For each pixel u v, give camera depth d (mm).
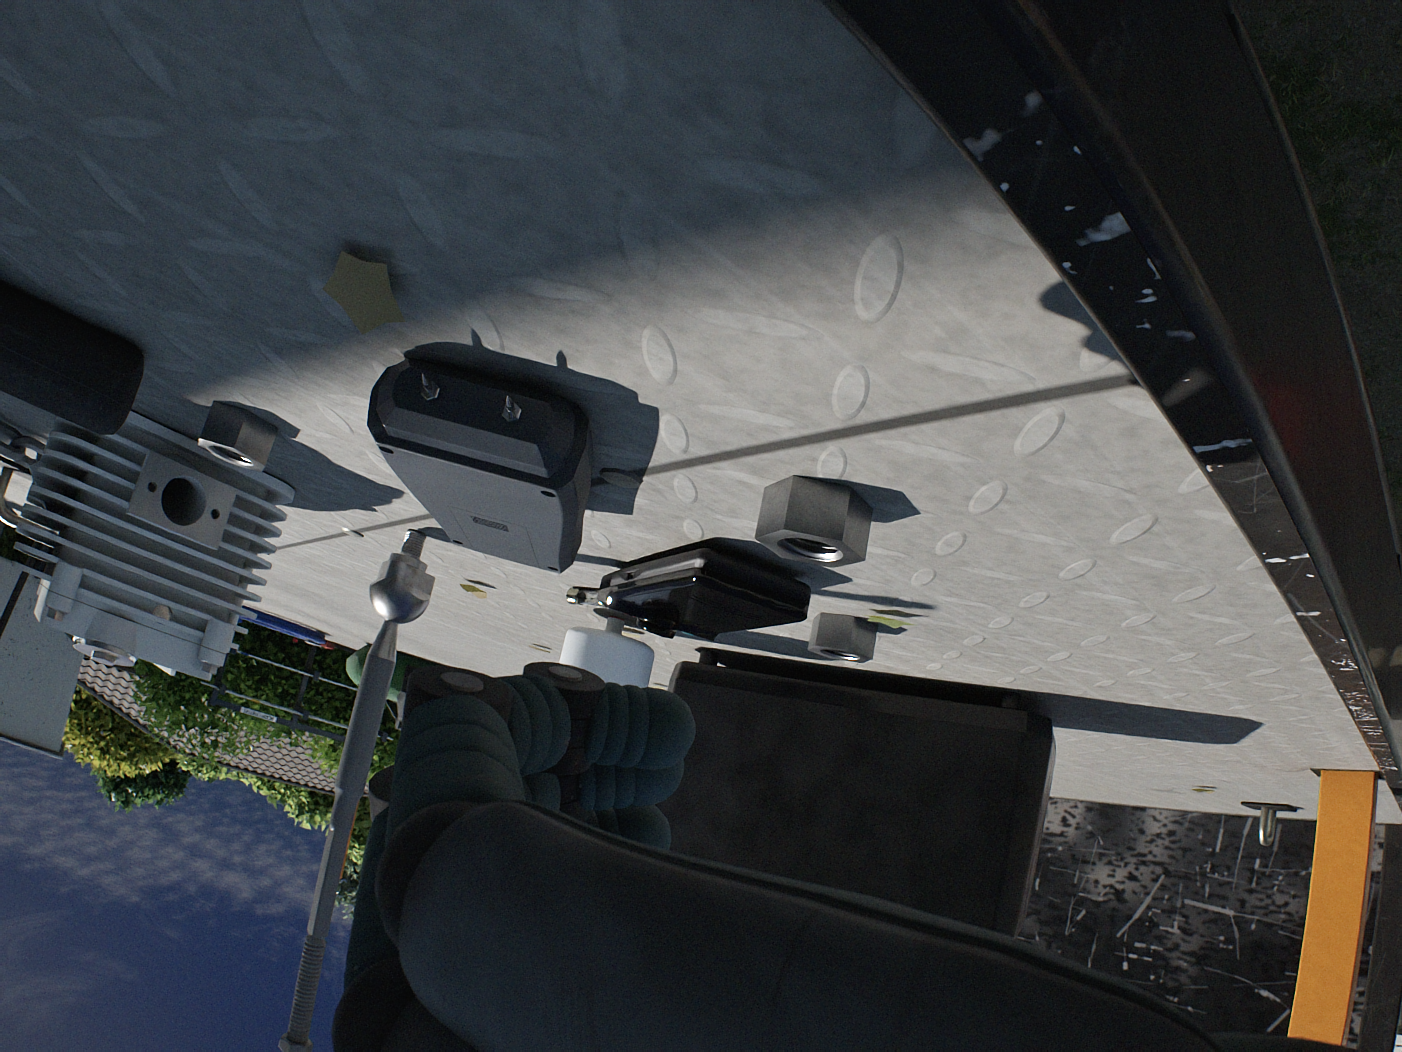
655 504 303
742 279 157
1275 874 1201
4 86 129
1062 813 1546
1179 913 1301
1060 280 133
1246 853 1254
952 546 274
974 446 200
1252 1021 1128
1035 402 173
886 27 81
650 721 121
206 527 362
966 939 51
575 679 119
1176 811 1378
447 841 62
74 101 133
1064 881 1488
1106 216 99
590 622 613
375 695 420
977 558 280
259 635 7144
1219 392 128
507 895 57
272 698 7141
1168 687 410
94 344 246
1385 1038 947
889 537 280
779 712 554
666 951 52
